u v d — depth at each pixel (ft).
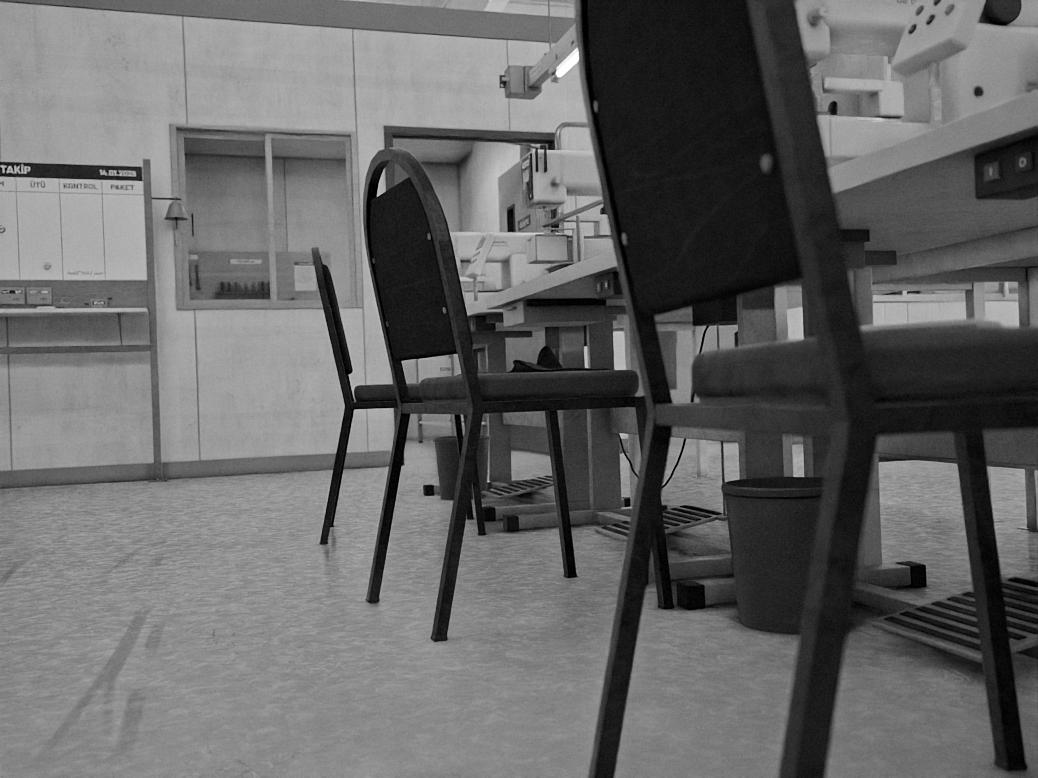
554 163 9.632
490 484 15.250
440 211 6.264
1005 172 4.066
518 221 24.598
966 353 2.507
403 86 21.652
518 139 22.393
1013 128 3.890
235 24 20.690
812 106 2.303
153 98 20.225
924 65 4.844
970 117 4.100
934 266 7.937
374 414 21.386
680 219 3.044
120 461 19.963
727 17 2.479
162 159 20.256
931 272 7.974
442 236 6.244
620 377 6.871
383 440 21.433
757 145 2.468
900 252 7.427
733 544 6.335
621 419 10.926
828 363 2.346
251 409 20.676
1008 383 2.533
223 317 20.544
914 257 8.153
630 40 3.127
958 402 2.526
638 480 3.704
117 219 19.635
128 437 20.010
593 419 11.208
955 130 4.181
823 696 2.295
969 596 5.841
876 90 5.754
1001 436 5.731
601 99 3.505
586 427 12.161
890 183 4.775
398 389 7.540
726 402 3.292
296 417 20.928
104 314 19.345
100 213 19.551
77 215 19.436
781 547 6.051
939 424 2.513
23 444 19.484
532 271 13.931
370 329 21.384
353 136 21.303
